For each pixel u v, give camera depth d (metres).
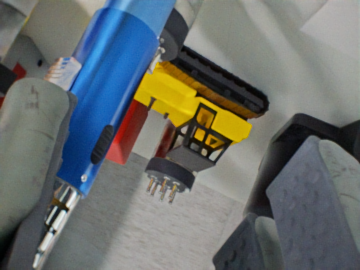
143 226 1.533
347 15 0.208
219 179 0.438
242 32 0.250
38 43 0.347
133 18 0.155
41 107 0.110
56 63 0.150
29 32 0.338
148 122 0.391
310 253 0.114
